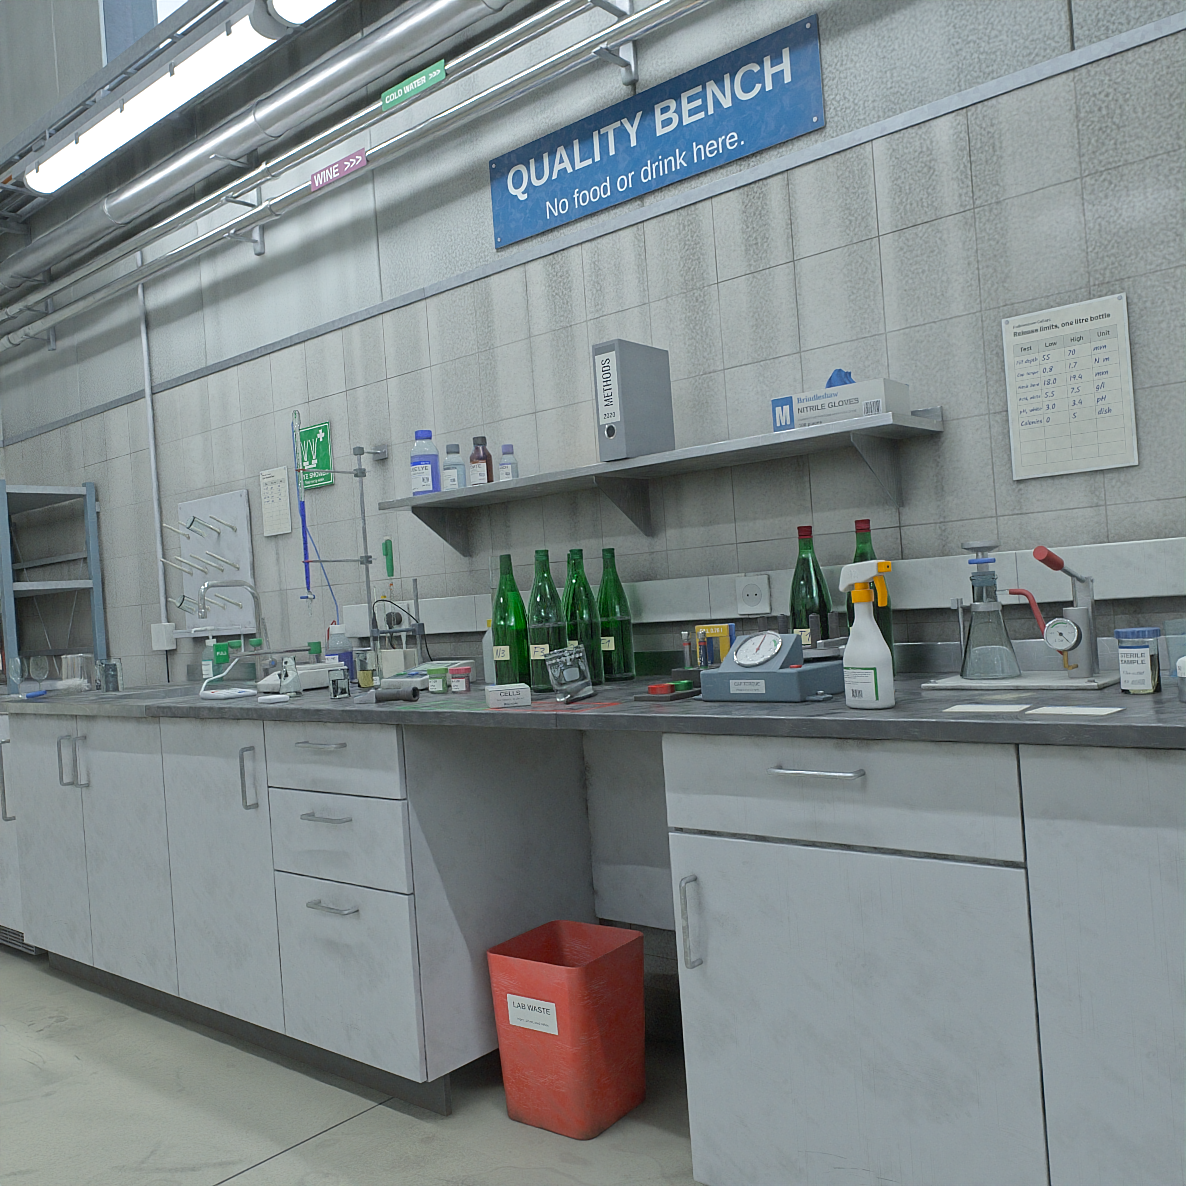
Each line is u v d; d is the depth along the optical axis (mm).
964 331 2164
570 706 2052
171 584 4197
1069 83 2017
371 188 3323
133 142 4133
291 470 3655
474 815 2476
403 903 2332
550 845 2657
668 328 2628
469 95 3031
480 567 3087
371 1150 2263
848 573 1703
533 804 2621
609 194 2718
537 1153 2202
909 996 1591
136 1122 2470
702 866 1820
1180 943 1354
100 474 4531
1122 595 1948
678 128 2576
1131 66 1948
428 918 2360
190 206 3758
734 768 1770
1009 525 2123
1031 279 2076
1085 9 1993
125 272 4320
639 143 2651
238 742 2723
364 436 3397
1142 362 1958
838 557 2363
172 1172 2232
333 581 3532
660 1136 2235
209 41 3167
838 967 1664
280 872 2630
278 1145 2314
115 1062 2823
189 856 2903
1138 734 1338
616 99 2699
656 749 2615
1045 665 2071
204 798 2840
